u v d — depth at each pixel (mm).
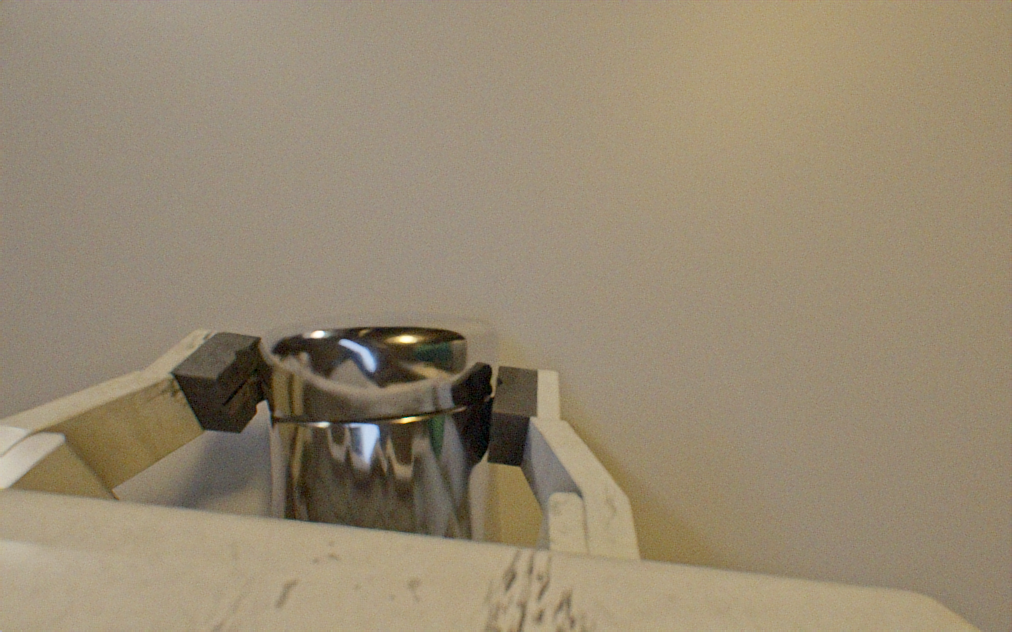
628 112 129
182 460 137
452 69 131
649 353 130
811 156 127
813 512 128
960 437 126
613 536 61
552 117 130
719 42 128
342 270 134
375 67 132
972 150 125
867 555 128
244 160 135
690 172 129
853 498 128
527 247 131
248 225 135
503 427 84
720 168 128
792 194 127
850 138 126
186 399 84
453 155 132
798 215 127
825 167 127
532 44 130
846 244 127
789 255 128
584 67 130
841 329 127
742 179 128
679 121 128
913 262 126
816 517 128
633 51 129
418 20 132
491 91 131
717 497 129
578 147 130
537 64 130
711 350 129
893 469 127
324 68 133
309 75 133
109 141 137
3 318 139
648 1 128
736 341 129
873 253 126
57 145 137
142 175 136
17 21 138
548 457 76
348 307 134
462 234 132
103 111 137
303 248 134
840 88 126
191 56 135
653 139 129
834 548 128
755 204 128
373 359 75
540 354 131
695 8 128
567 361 131
